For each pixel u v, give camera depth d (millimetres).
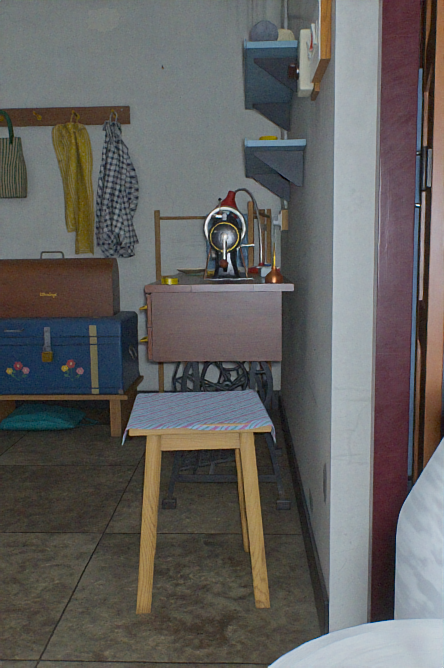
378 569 1319
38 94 3297
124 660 1347
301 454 2094
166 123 3288
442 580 218
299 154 1926
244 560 1773
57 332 2910
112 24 3234
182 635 1432
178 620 1490
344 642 183
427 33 1515
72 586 1647
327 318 1379
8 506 2169
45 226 3385
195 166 3310
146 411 1587
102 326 2897
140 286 3405
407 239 1228
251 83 2185
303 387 1999
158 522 2027
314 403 1666
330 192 1315
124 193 3203
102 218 3181
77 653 1373
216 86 3253
